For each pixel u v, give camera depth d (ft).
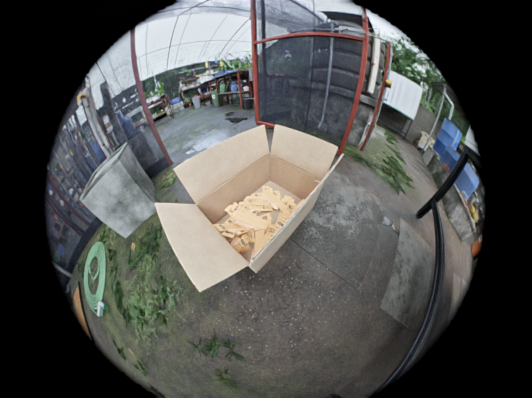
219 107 7.950
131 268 1.224
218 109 7.345
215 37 5.381
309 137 1.343
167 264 1.378
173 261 1.416
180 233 0.808
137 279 1.142
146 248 1.467
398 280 1.036
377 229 1.620
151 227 1.718
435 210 0.981
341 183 2.273
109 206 1.081
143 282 1.126
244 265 0.890
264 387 0.400
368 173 2.540
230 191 1.668
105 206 1.009
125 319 0.612
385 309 0.840
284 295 1.212
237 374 0.540
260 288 1.271
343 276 1.272
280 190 2.150
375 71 1.440
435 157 2.713
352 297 1.089
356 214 1.823
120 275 1.084
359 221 1.739
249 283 1.307
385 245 1.441
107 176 0.900
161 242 1.578
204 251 0.801
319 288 1.228
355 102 1.685
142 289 1.066
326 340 0.802
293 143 1.525
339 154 3.000
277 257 1.500
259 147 1.660
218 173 1.383
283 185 2.125
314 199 1.597
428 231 1.382
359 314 0.925
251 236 1.611
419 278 0.889
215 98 7.770
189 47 5.367
